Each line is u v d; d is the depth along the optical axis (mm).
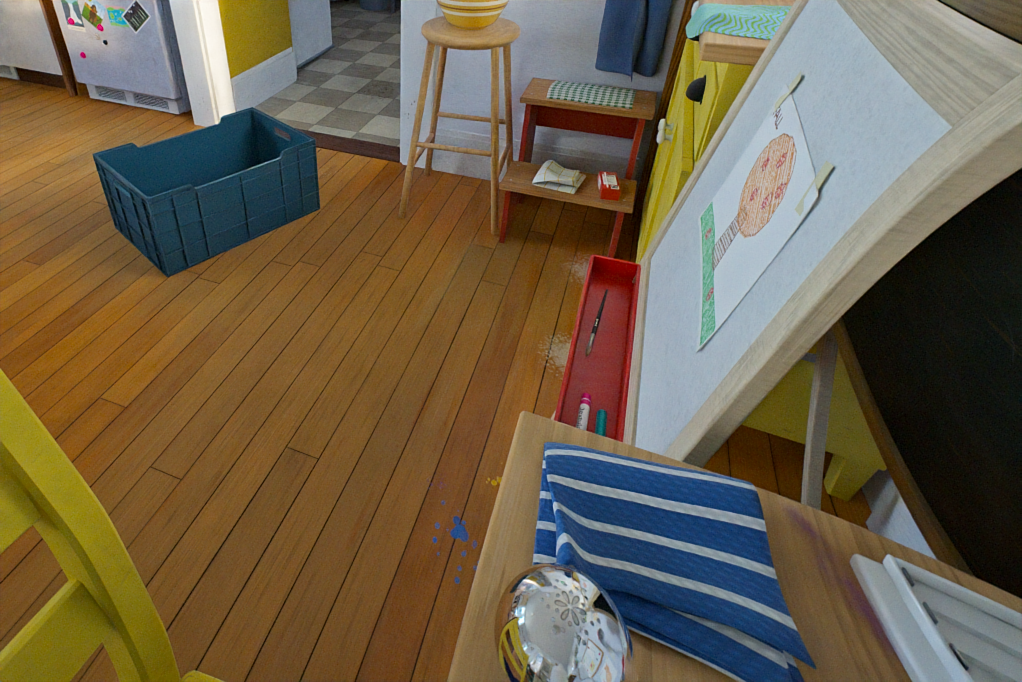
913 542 1139
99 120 2954
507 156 2285
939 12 517
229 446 1385
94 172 2503
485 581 425
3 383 448
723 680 388
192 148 2223
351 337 1673
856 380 880
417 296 1820
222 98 2844
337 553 1181
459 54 2242
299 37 3476
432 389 1517
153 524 1235
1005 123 381
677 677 387
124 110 3061
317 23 3634
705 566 422
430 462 1345
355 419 1442
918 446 725
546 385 1529
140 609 560
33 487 463
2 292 1856
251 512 1252
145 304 1802
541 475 493
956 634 417
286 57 3295
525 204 2274
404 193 2140
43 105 3114
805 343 484
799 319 478
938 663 404
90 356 1627
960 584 451
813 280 480
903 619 417
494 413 1456
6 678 483
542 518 458
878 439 812
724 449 1377
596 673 313
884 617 418
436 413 1456
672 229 1030
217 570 1158
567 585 338
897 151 466
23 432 458
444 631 1070
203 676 629
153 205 1776
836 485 1282
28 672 494
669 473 466
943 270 645
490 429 1418
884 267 436
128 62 2905
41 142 2745
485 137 2354
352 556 1176
